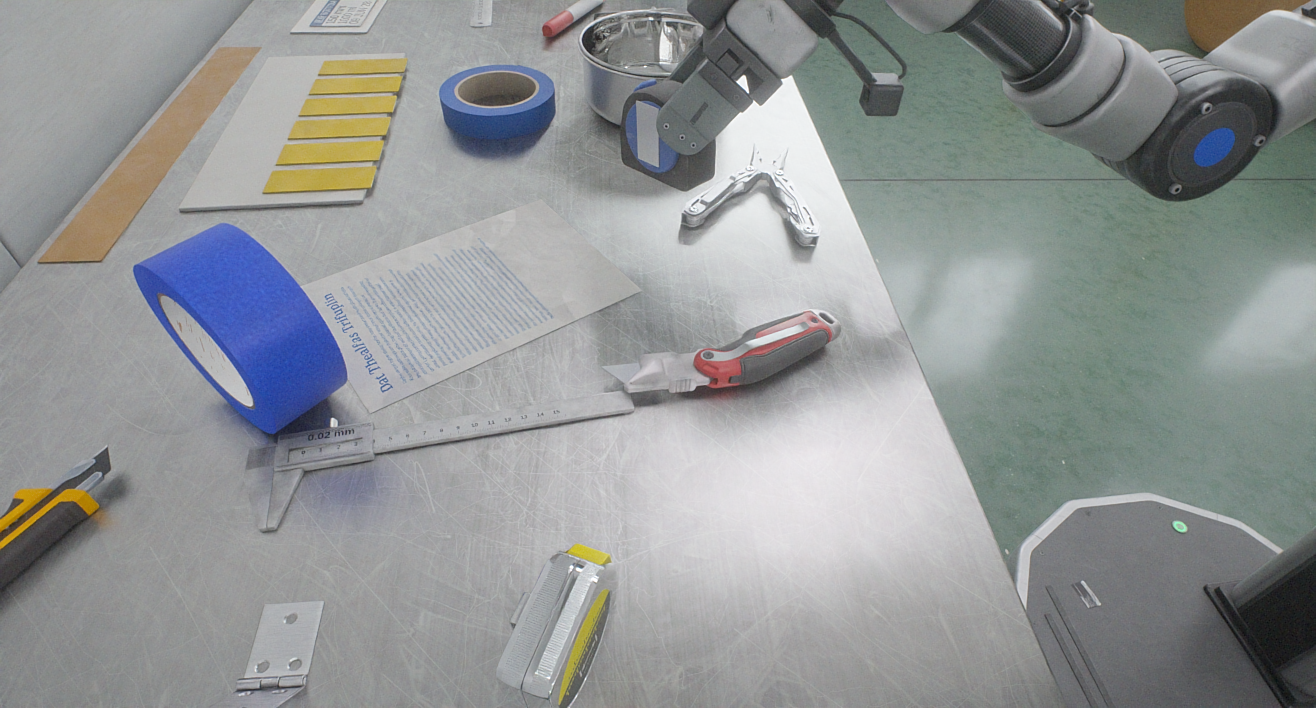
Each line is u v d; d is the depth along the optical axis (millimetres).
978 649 359
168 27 789
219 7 897
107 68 688
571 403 458
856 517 411
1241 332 1792
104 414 446
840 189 647
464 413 455
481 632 358
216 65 785
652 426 453
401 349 492
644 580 380
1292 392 1652
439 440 435
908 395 477
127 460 422
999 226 2080
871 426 458
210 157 649
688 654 354
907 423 460
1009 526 1383
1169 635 968
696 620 366
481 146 681
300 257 559
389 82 756
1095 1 3421
